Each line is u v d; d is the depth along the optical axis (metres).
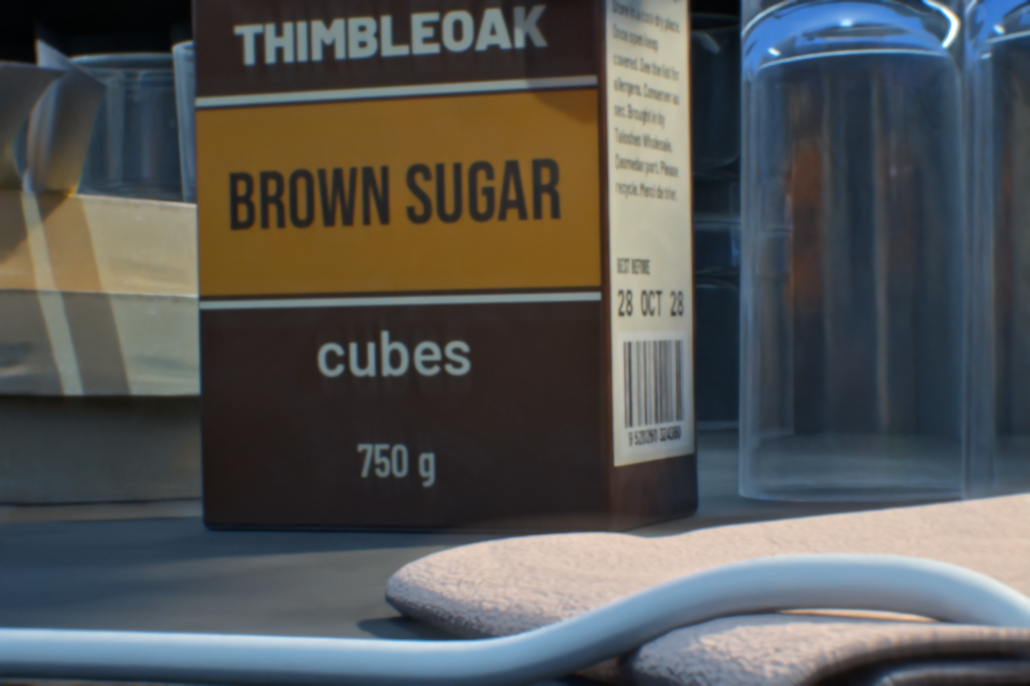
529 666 0.305
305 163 0.583
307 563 0.506
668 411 0.597
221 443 0.592
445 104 0.570
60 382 0.695
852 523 0.425
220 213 0.591
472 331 0.569
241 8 0.588
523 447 0.565
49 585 0.470
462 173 0.569
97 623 0.406
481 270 0.568
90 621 0.409
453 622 0.363
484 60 0.567
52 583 0.474
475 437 0.569
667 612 0.297
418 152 0.573
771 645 0.276
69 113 0.632
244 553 0.532
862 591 0.285
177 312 0.701
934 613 0.281
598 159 0.558
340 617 0.409
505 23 0.565
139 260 0.717
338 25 0.580
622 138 0.570
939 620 0.282
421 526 0.574
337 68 0.580
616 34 0.567
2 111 0.630
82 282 0.713
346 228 0.580
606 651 0.301
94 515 0.653
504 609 0.347
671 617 0.297
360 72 0.578
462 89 0.569
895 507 0.630
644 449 0.581
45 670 0.331
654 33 0.591
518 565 0.380
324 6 0.581
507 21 0.565
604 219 0.559
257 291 0.588
